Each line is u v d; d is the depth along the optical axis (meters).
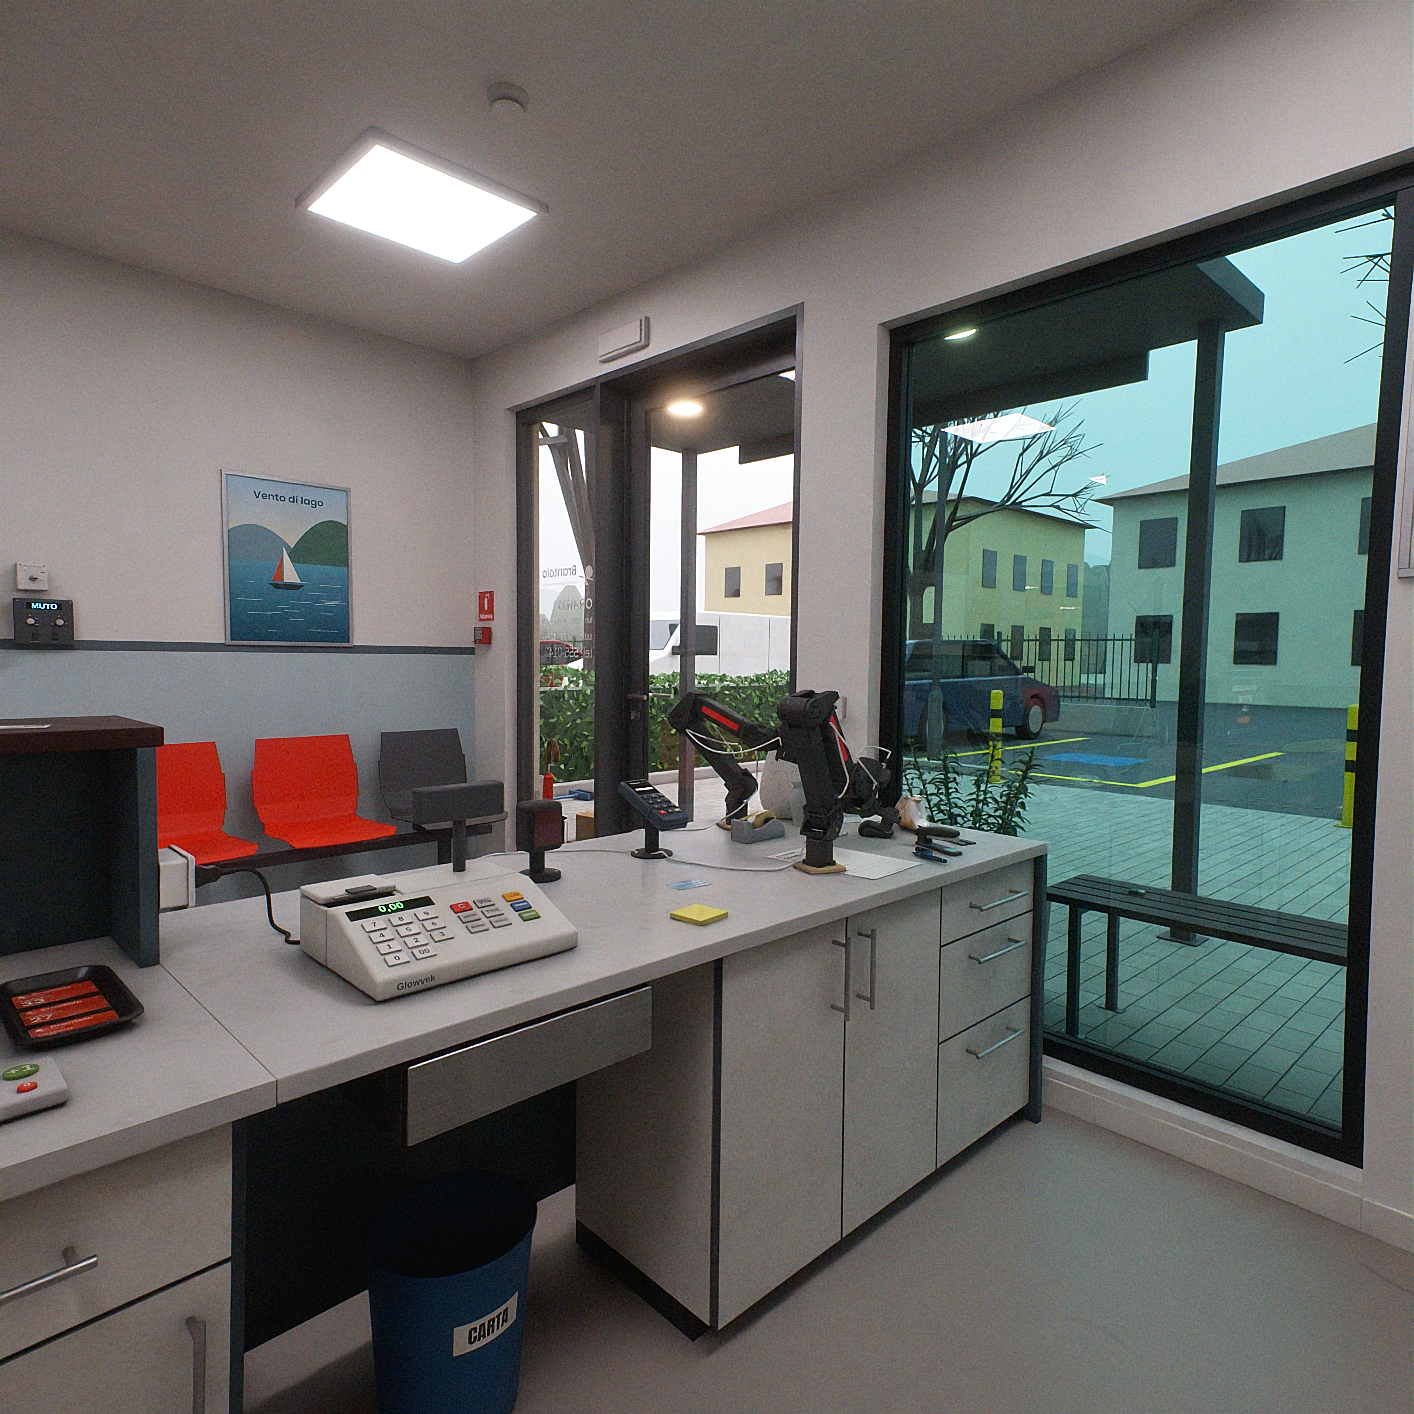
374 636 4.252
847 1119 1.792
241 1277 1.084
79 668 3.470
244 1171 1.078
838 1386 1.511
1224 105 2.083
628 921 1.584
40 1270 0.882
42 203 3.080
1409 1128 1.896
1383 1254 1.888
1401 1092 1.902
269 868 3.979
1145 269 2.272
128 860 1.380
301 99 2.455
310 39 2.221
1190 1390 1.528
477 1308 1.354
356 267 3.487
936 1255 1.833
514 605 4.430
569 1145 1.904
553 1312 1.665
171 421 3.642
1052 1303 1.711
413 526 4.360
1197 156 2.123
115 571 3.534
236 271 3.559
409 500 4.340
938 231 2.610
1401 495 1.867
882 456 2.823
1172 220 2.163
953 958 2.052
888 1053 1.884
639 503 3.872
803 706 1.874
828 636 2.941
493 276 3.537
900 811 2.438
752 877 1.905
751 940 1.537
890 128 2.531
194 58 2.308
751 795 2.427
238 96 2.453
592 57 2.253
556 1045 1.261
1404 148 1.858
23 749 1.234
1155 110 2.187
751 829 2.248
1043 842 2.313
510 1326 1.410
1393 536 1.878
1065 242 2.346
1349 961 2.009
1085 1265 1.817
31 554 3.357
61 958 1.388
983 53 2.229
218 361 3.749
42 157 2.796
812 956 1.689
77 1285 0.903
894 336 2.801
